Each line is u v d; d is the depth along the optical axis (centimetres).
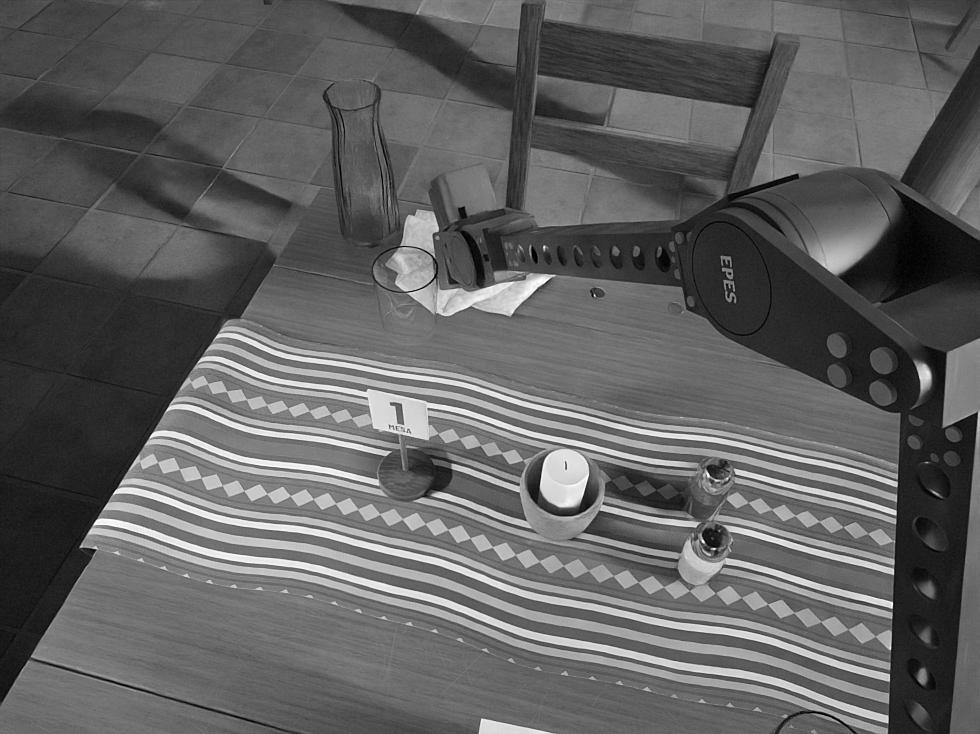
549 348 87.3
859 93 264.1
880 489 76.5
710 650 65.7
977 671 32.4
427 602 67.6
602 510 74.1
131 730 60.4
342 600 67.5
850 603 68.8
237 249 204.1
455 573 69.5
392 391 82.5
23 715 60.8
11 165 223.9
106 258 200.2
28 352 179.1
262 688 62.7
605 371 85.4
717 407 82.7
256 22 282.8
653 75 113.4
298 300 90.9
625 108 253.6
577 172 230.5
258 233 208.3
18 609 140.3
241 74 259.7
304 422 79.6
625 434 79.9
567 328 89.4
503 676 63.9
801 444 79.7
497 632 66.1
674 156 121.9
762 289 31.2
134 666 63.5
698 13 298.3
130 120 240.4
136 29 276.7
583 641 65.8
